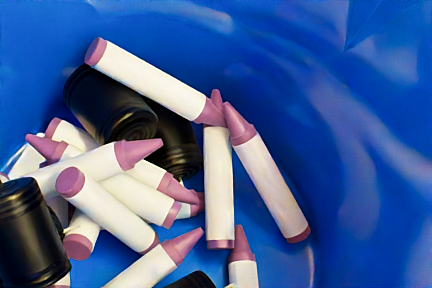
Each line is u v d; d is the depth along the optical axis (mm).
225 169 475
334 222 472
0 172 461
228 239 468
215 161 474
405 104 381
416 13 351
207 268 484
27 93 458
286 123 485
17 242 377
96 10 427
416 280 344
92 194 415
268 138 510
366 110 414
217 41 459
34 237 380
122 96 441
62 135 457
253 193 509
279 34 433
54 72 460
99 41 433
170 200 449
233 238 471
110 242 480
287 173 514
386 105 396
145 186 449
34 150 495
